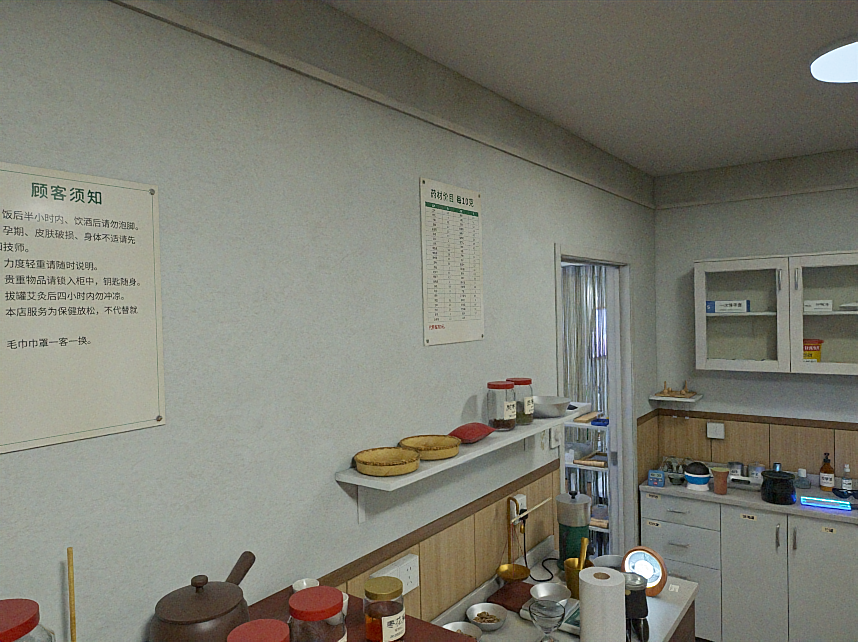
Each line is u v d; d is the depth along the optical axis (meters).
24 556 0.962
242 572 1.195
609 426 3.405
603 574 1.726
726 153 3.138
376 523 1.636
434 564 1.839
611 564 2.294
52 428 0.993
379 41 1.664
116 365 1.078
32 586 0.970
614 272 3.346
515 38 1.728
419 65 1.809
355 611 1.259
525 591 2.079
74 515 1.023
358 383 1.585
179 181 1.183
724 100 2.305
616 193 3.121
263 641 0.870
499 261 2.179
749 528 3.014
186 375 1.192
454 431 1.790
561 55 1.854
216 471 1.243
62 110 1.013
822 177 3.175
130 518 1.099
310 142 1.458
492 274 2.139
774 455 3.340
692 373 3.585
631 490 3.336
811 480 3.224
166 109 1.163
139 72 1.120
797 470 3.276
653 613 1.944
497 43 1.758
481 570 2.054
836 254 2.935
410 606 1.743
